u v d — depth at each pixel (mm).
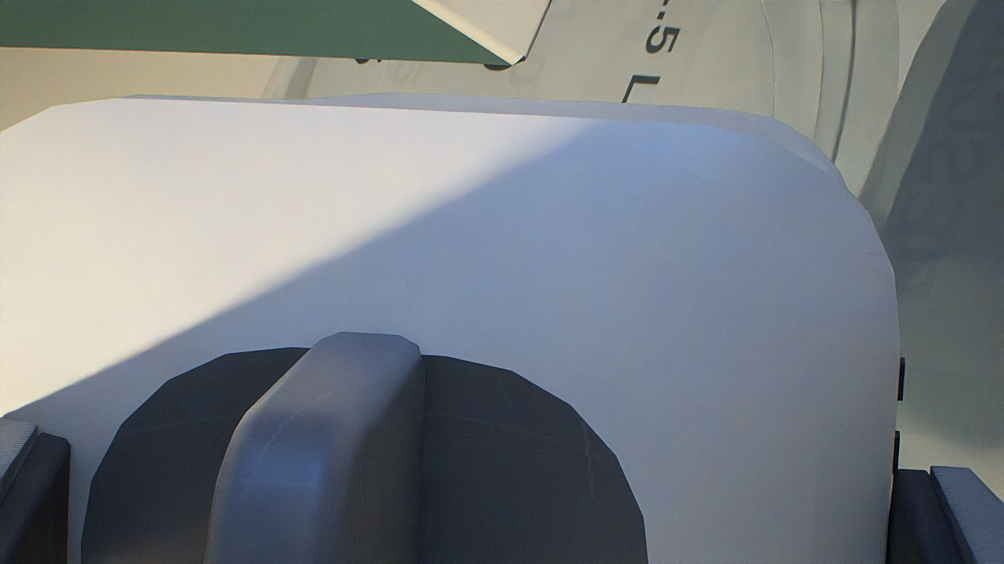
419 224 138
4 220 143
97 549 141
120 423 140
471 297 137
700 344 137
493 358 136
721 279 137
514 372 136
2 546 126
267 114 143
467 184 139
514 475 137
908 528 137
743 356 137
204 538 140
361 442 120
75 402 141
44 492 134
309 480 116
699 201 138
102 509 141
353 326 137
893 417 142
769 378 137
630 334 136
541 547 138
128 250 140
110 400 140
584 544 137
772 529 139
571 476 137
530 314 137
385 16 266
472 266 137
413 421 134
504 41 262
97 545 141
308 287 138
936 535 134
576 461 137
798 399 138
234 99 147
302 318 138
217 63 397
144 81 390
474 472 137
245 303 138
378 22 270
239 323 138
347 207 139
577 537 137
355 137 141
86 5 315
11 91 378
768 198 138
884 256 140
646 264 137
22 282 142
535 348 136
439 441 137
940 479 141
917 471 143
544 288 137
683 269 137
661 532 137
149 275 140
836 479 140
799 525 139
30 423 142
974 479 141
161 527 140
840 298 139
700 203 138
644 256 137
